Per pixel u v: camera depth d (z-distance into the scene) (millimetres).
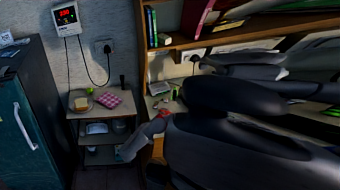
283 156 545
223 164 603
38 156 1203
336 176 538
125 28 1252
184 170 705
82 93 1569
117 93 1429
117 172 1587
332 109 945
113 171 1615
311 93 621
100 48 1336
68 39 1405
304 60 1141
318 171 540
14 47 1267
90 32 1334
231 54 728
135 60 1357
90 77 1539
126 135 1433
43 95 1262
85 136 1574
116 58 1390
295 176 552
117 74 1461
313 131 919
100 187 1523
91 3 1224
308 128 927
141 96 1435
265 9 1007
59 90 1698
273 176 569
